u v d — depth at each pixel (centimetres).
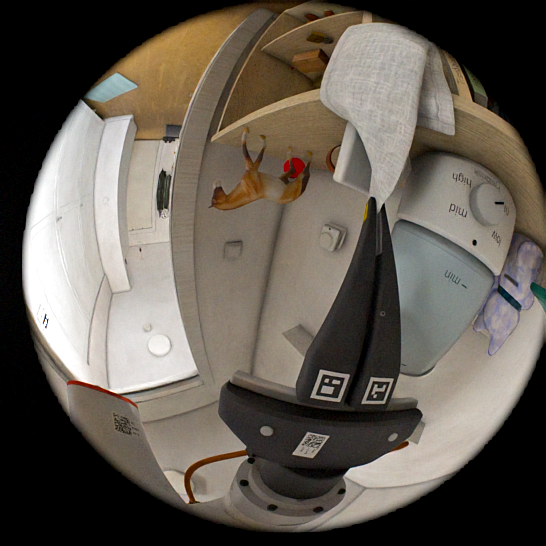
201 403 95.7
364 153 12.8
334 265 50.6
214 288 59.7
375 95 5.0
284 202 31.2
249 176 24.1
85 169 46.5
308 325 62.6
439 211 9.4
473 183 5.9
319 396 5.7
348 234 45.5
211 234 49.1
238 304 72.8
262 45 14.1
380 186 9.1
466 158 5.7
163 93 54.1
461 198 7.2
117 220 123.5
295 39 10.6
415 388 30.8
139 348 110.5
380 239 9.0
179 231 40.1
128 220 237.3
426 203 10.6
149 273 218.8
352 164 13.1
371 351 6.5
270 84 26.1
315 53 14.8
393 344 6.5
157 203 261.6
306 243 57.9
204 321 63.3
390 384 5.7
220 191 24.9
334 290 51.8
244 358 101.0
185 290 49.8
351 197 42.6
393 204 34.2
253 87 24.6
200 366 72.5
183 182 34.3
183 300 50.8
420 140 8.9
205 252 50.6
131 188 211.8
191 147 30.4
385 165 7.7
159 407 62.9
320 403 5.6
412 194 12.4
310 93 9.5
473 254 7.4
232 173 43.4
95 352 58.5
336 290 51.2
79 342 40.0
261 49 15.2
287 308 70.8
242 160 43.0
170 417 74.9
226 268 59.5
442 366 25.4
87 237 81.4
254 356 107.1
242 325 82.1
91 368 41.1
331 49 12.8
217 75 19.8
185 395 76.9
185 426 74.2
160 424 63.1
